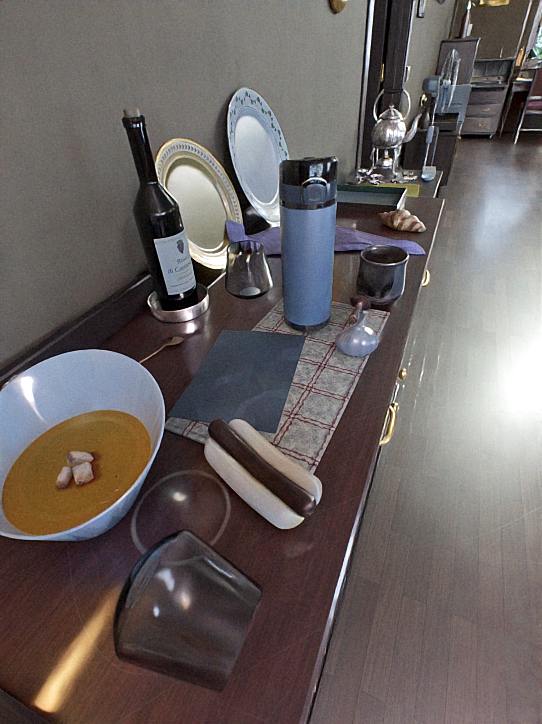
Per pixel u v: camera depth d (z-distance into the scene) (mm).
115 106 597
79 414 444
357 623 1063
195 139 792
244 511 386
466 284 2516
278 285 761
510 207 3619
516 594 1097
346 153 1859
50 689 283
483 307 2287
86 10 522
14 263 506
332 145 1632
